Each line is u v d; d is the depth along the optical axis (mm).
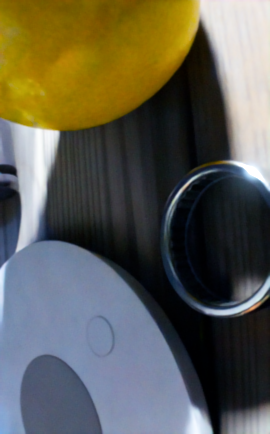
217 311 159
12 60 135
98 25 129
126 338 188
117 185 221
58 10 124
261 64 164
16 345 254
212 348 185
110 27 130
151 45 141
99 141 232
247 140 169
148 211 206
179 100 195
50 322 228
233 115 173
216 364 177
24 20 126
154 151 204
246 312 152
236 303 155
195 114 188
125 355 188
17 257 252
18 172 289
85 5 124
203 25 184
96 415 201
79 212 242
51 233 261
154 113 205
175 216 179
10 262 258
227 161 158
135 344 184
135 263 212
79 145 244
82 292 209
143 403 180
